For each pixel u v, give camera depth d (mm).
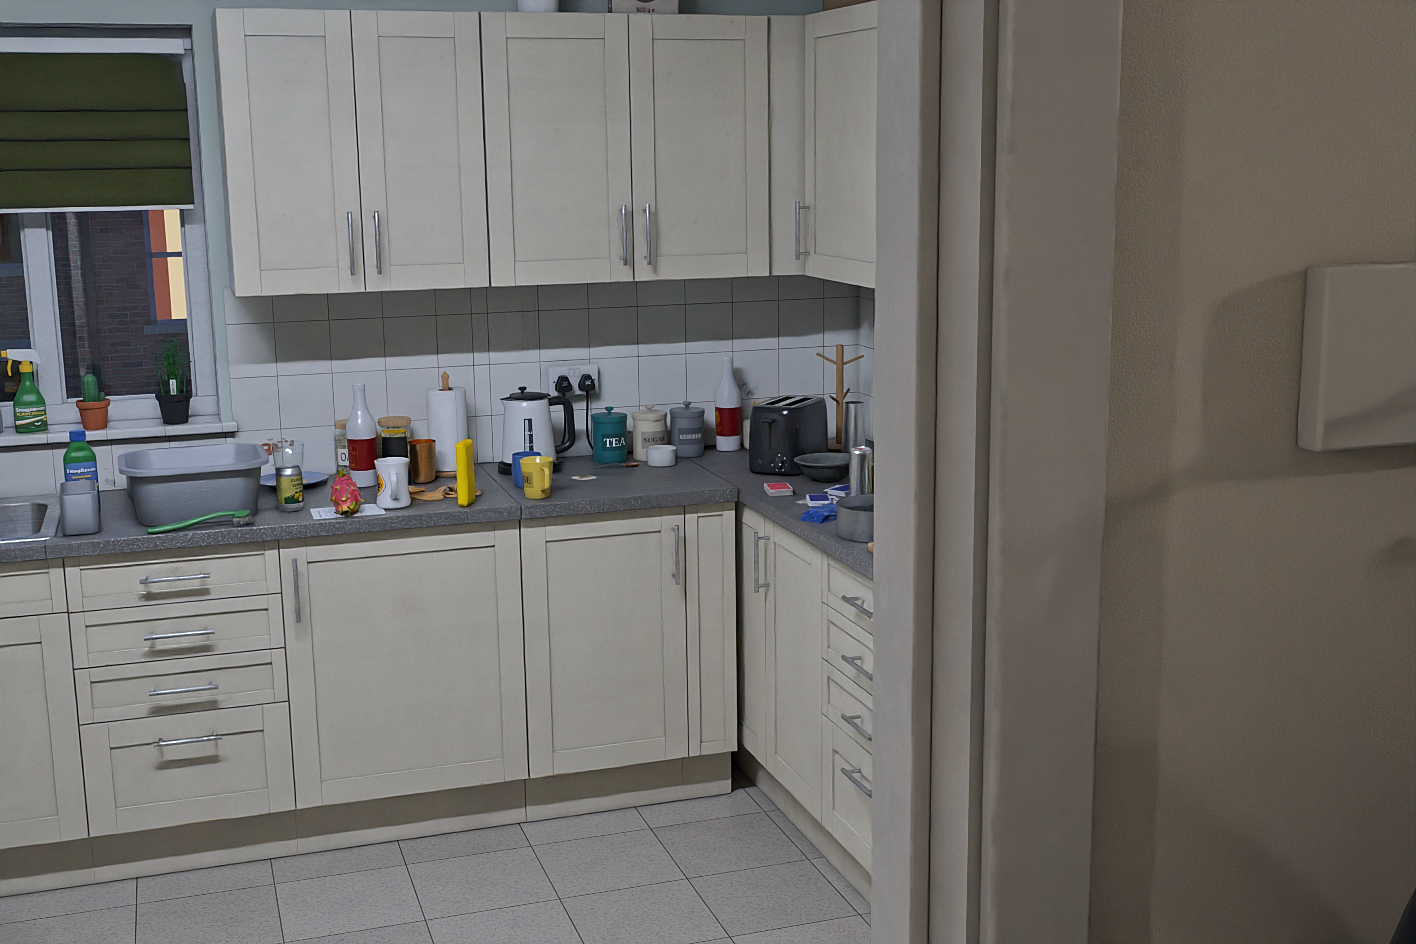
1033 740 819
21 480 4406
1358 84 827
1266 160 818
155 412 4617
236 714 4119
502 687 4332
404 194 4291
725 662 4524
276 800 4192
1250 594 863
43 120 4278
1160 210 804
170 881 4154
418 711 4276
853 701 3837
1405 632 902
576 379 4815
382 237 4287
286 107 4157
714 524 4445
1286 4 805
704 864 4214
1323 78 820
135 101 4326
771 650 4338
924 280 816
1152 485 831
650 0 4527
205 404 4656
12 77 4239
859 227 4280
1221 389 834
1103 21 759
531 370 4802
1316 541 871
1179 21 788
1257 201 821
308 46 4147
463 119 4298
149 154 4373
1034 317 775
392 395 4684
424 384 4707
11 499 4369
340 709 4208
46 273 4460
